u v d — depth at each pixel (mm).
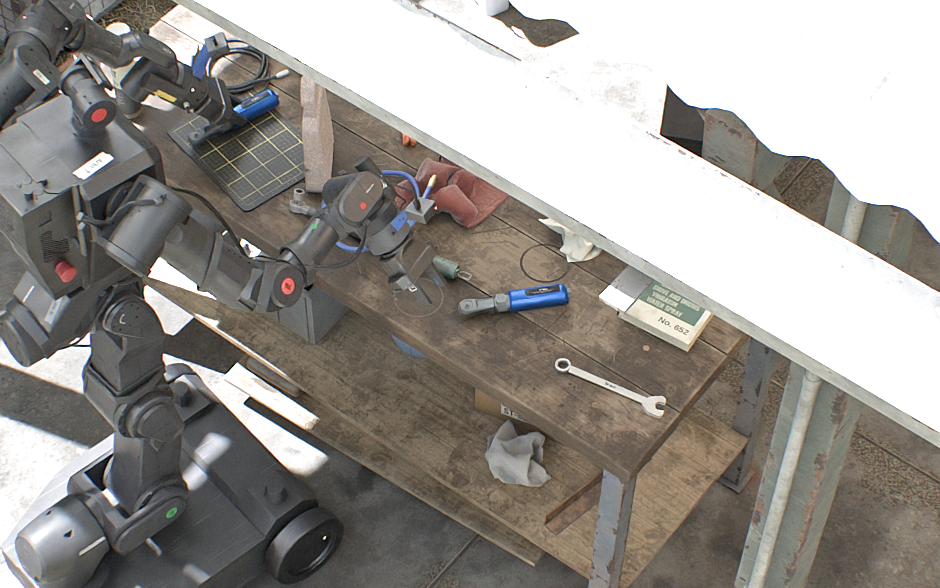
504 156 1559
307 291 4387
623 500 3763
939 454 4632
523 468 4277
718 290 1474
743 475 4556
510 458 4284
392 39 1619
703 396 4733
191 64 4206
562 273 3869
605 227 1511
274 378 4600
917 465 4611
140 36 3840
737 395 4736
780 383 4760
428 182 3935
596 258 3894
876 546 4468
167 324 4845
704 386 3720
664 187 1516
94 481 4221
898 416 1355
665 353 3750
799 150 1416
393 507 4523
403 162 4049
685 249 1499
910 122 1437
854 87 1447
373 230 3573
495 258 3890
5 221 3301
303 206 3942
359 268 3868
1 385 4718
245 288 3375
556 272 3871
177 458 4147
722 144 1532
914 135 1431
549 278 3861
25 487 4534
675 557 4448
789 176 5185
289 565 4317
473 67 1584
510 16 5550
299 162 4038
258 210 3959
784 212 1462
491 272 3868
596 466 4342
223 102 3999
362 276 3856
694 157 1490
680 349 3756
